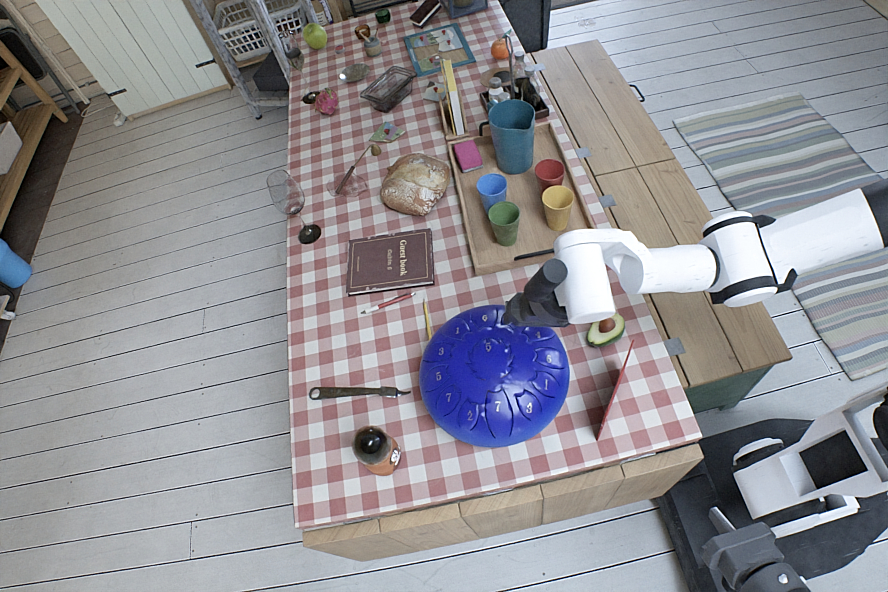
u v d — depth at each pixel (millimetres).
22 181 3198
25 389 2268
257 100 2913
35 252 2780
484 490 1012
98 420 2112
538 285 709
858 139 2242
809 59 2581
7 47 3116
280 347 2158
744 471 1058
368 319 1266
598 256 699
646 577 1498
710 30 2829
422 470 1053
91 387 2210
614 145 1845
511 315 877
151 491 1904
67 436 2094
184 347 2240
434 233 1373
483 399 956
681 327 1437
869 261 1906
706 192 2221
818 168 2184
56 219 2903
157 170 2961
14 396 2257
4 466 2064
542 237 1303
